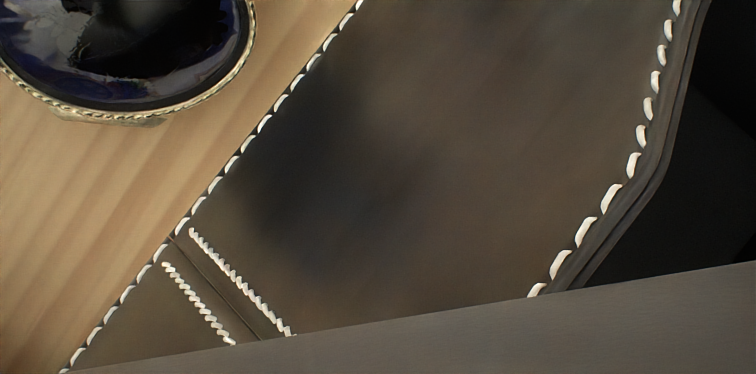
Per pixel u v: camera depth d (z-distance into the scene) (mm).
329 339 98
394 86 218
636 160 149
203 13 277
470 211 171
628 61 164
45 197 307
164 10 273
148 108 284
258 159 247
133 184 311
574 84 171
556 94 173
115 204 311
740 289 94
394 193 192
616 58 167
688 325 89
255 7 281
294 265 203
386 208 191
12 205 306
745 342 84
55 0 269
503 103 183
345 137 220
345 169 212
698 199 265
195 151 311
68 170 306
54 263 313
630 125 155
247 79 308
